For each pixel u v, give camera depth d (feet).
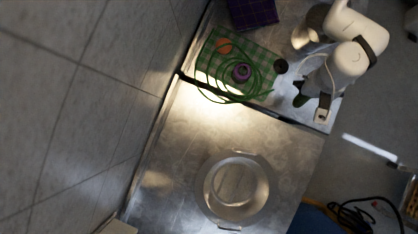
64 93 0.821
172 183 2.840
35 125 0.714
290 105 2.874
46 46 0.633
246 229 2.830
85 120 1.062
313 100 2.876
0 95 0.522
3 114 0.554
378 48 1.264
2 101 0.536
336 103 2.875
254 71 2.825
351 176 5.714
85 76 0.922
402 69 5.798
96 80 1.025
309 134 2.864
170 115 2.870
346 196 5.699
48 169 0.877
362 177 5.713
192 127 2.866
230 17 2.905
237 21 2.830
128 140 1.877
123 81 1.333
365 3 2.916
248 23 2.830
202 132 2.864
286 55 2.892
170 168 2.851
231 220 2.580
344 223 4.285
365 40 1.268
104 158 1.489
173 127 2.866
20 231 0.774
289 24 2.904
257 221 2.580
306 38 2.382
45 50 0.636
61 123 0.871
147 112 2.126
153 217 2.833
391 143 5.738
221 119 2.869
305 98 2.268
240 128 2.866
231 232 2.823
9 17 0.459
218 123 2.867
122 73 1.275
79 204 1.318
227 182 2.843
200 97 2.876
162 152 2.857
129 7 1.035
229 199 2.837
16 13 0.475
